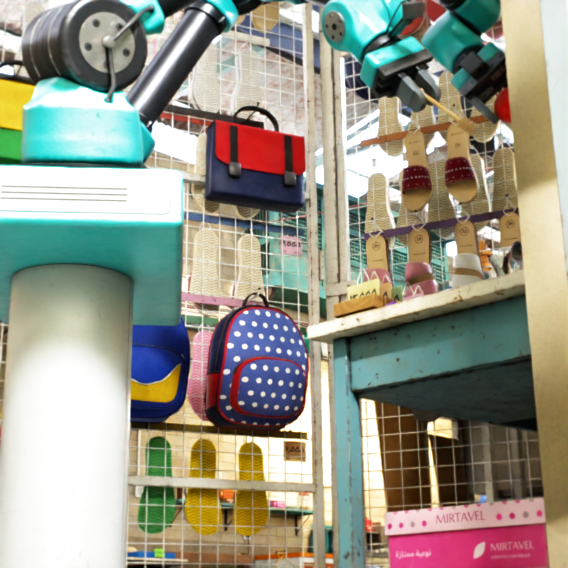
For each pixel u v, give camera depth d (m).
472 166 3.112
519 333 1.608
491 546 1.619
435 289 3.026
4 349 8.002
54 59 1.391
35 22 1.443
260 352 2.898
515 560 1.587
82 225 1.350
